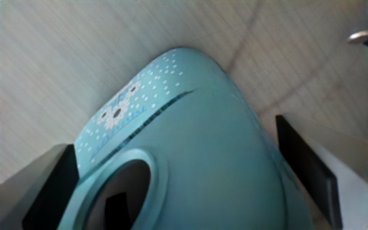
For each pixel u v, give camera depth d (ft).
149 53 0.499
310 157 0.238
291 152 0.279
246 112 0.331
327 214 0.218
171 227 0.233
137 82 0.434
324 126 0.266
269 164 0.264
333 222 0.212
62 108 0.504
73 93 0.500
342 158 0.208
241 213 0.223
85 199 0.312
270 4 0.503
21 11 0.459
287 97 0.549
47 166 0.263
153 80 0.405
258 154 0.266
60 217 0.257
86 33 0.479
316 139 0.244
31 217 0.213
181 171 0.261
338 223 0.212
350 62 0.547
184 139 0.286
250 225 0.220
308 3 0.510
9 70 0.478
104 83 0.502
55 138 0.516
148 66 0.454
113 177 0.310
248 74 0.529
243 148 0.264
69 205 0.337
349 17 0.525
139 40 0.491
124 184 0.287
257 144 0.278
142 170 0.288
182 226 0.229
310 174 0.240
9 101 0.491
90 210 0.298
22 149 0.513
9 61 0.475
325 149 0.225
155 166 0.274
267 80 0.536
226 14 0.498
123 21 0.481
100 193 0.305
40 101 0.497
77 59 0.487
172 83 0.370
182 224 0.230
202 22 0.497
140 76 0.444
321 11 0.516
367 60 0.550
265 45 0.519
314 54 0.534
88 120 0.515
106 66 0.496
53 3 0.462
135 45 0.493
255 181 0.241
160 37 0.494
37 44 0.474
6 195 0.221
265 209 0.229
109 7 0.473
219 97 0.326
